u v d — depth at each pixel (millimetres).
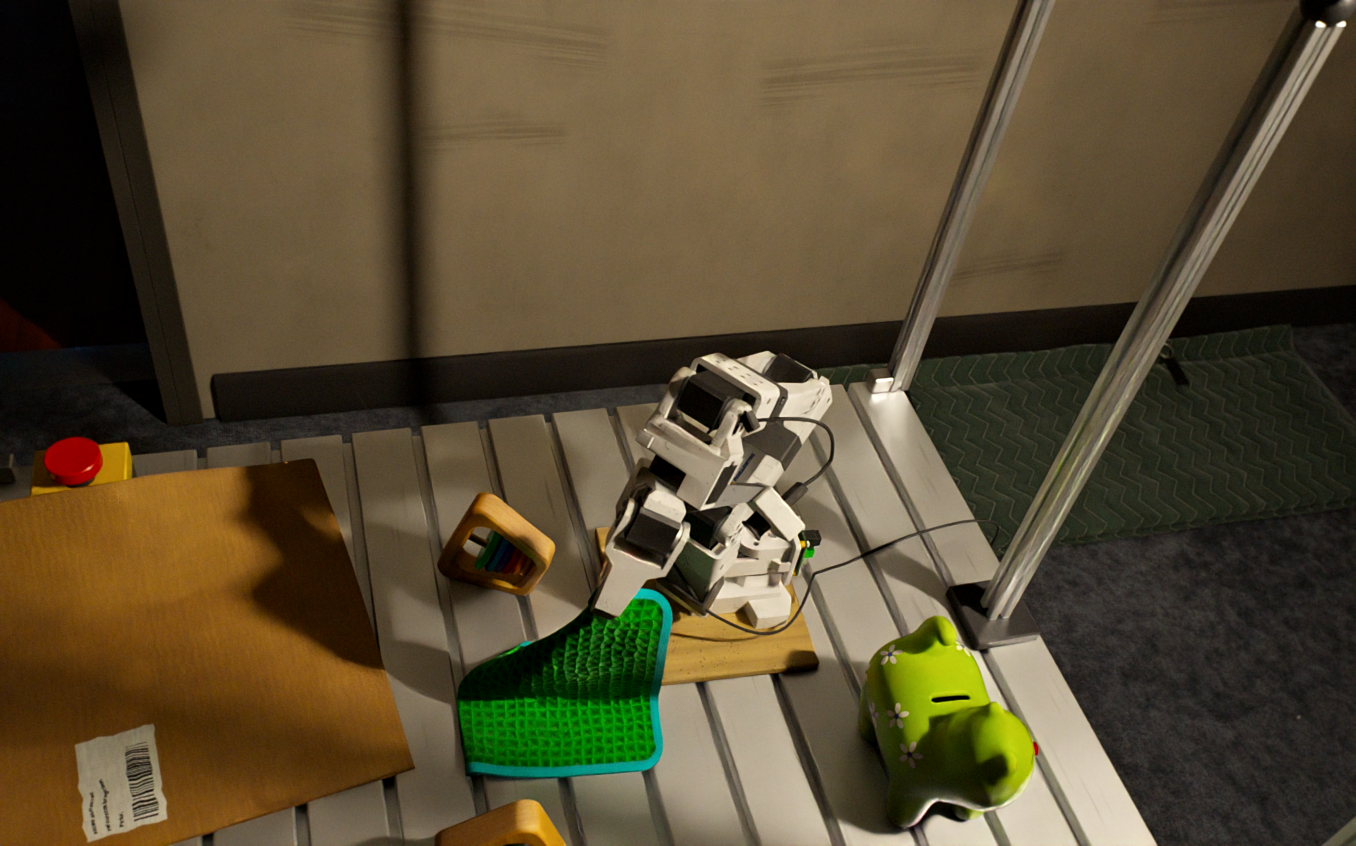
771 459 881
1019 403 2280
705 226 2001
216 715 869
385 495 1034
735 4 1719
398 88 1680
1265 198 2306
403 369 2040
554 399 2163
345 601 951
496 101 1733
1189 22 1952
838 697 953
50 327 2123
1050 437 2231
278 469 1013
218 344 1919
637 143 1848
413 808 844
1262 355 2465
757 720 929
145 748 845
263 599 942
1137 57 1977
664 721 918
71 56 2716
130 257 1750
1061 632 1947
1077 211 2201
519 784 867
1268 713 1890
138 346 2114
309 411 2053
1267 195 2302
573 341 2113
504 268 1957
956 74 1908
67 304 2168
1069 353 2366
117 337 2127
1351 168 2307
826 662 975
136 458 1027
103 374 2056
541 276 1988
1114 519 2108
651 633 820
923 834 882
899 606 1024
